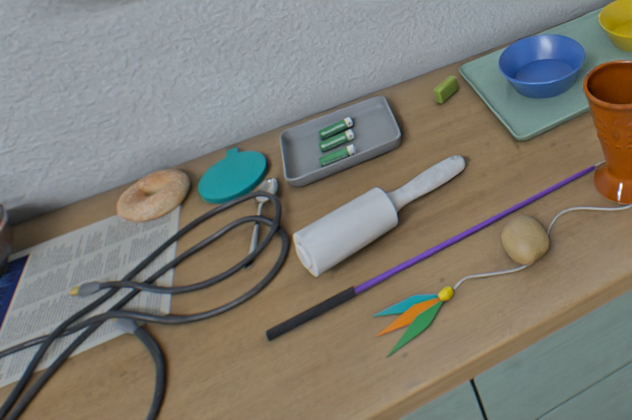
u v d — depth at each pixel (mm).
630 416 782
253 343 553
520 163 714
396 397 490
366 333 545
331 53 841
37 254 697
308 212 693
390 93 888
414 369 508
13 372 563
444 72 918
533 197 654
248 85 807
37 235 727
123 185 788
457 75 905
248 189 737
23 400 529
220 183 748
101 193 780
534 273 575
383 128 810
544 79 845
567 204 646
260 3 762
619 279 557
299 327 561
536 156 720
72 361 565
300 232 580
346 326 554
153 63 738
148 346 558
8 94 682
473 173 710
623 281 560
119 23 699
